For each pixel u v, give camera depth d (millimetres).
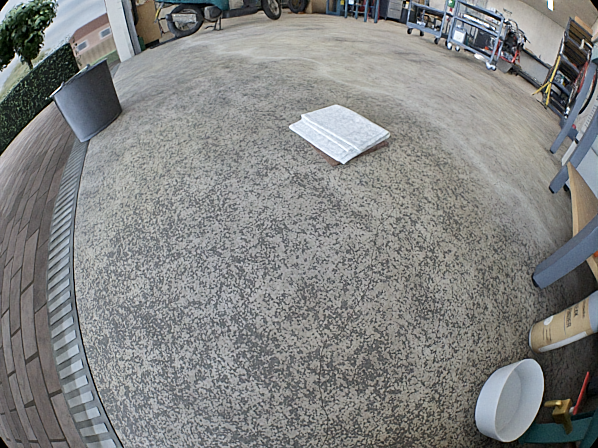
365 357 251
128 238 350
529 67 2802
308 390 229
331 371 243
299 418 208
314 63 857
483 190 421
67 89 390
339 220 371
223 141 500
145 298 289
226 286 307
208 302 293
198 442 176
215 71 844
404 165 453
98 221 372
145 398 202
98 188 432
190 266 323
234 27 2030
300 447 183
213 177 431
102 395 185
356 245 345
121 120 646
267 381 236
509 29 1811
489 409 150
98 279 299
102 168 478
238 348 259
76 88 418
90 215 382
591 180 297
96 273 305
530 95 1524
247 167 445
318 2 3224
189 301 292
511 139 599
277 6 2209
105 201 405
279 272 321
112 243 343
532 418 103
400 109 610
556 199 424
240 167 445
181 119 583
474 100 779
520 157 531
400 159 464
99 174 464
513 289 283
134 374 220
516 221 370
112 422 162
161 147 504
